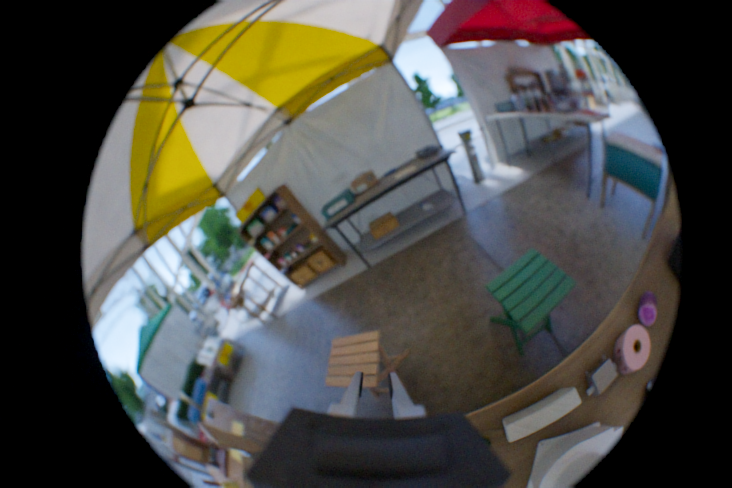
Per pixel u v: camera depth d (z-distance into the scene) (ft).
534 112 2.911
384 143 6.091
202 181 4.496
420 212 6.051
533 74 2.981
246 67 1.924
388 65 4.080
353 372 2.182
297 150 5.753
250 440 0.809
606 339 0.352
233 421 1.211
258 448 0.612
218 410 1.496
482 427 0.549
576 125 3.915
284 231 6.617
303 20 1.334
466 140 5.492
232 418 1.269
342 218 5.113
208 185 5.085
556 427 0.268
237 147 4.854
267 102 3.868
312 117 5.094
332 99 4.735
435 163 4.436
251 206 5.412
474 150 5.640
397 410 0.297
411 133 5.964
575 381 0.378
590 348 0.420
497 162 6.735
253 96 3.172
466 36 2.835
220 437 0.450
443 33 2.515
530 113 2.994
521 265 1.934
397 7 1.266
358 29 2.315
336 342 2.795
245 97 2.968
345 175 6.671
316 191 6.933
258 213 6.497
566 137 3.904
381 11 1.496
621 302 0.358
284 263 7.422
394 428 0.202
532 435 0.333
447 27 2.126
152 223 2.222
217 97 2.135
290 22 1.241
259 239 6.984
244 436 0.898
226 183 5.699
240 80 2.226
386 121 5.540
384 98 4.974
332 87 4.438
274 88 3.434
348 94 4.722
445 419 0.216
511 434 0.344
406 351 3.276
